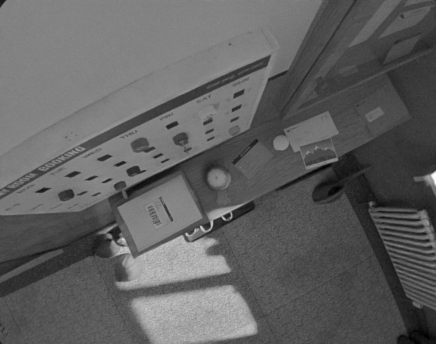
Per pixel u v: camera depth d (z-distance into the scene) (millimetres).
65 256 1778
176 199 846
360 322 1710
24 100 264
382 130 982
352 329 1704
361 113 987
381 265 1761
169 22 268
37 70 235
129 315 1726
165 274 1763
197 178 982
